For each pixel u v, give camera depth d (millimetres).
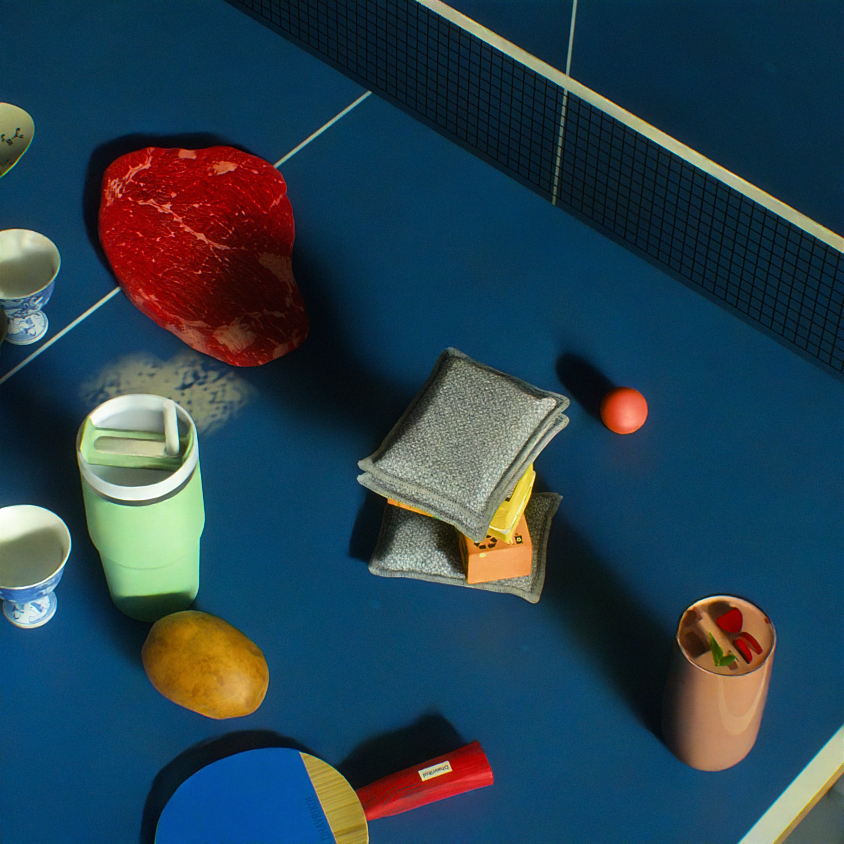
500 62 2701
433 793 1827
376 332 2137
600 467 2045
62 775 1852
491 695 1902
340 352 2122
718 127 2522
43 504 2014
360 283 2173
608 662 1922
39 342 2125
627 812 1838
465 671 1916
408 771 1831
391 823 1830
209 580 1968
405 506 1930
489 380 1903
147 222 2192
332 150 2278
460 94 2782
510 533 1904
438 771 1830
